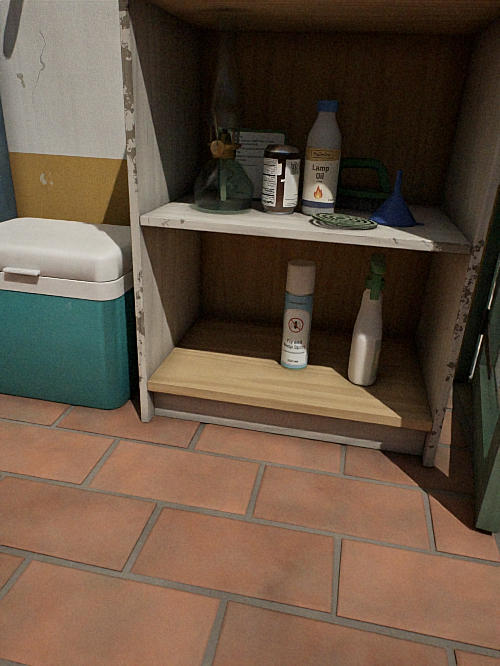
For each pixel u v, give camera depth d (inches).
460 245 29.60
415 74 38.67
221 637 23.68
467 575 27.47
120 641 23.29
